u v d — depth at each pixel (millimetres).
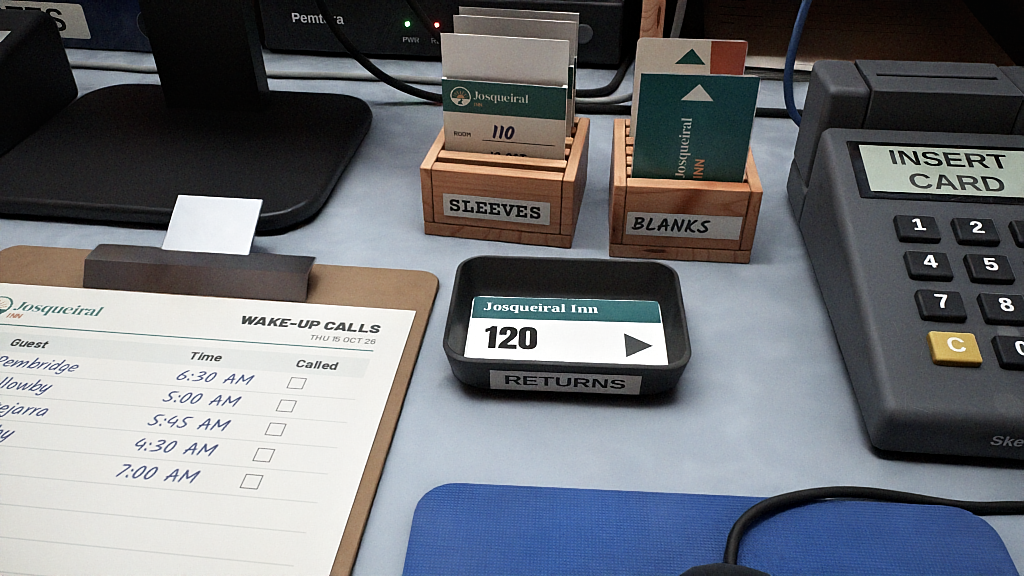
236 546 288
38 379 355
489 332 374
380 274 415
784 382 356
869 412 323
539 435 332
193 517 297
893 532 290
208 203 424
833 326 373
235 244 413
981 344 326
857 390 337
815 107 423
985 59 612
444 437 332
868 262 355
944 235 364
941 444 313
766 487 311
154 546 288
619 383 339
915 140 406
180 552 286
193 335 378
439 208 438
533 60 407
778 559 281
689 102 390
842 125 412
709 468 318
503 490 305
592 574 277
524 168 430
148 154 496
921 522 293
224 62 524
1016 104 398
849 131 411
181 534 292
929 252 354
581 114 567
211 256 409
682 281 414
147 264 405
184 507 301
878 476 315
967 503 299
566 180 415
